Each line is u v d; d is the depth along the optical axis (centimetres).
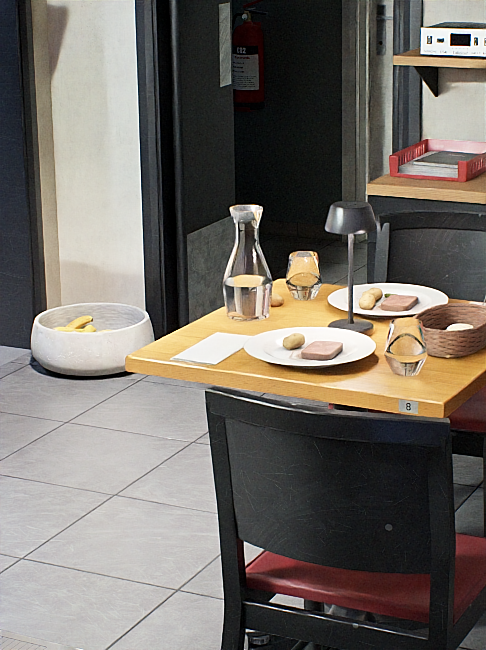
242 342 339.0
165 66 569.2
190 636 374.1
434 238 416.7
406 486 269.1
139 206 582.7
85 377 563.1
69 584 402.1
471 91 516.5
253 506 284.5
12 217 584.3
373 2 730.7
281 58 745.7
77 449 494.3
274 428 271.4
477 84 515.0
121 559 415.9
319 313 360.9
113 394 544.6
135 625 380.2
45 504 452.4
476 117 518.0
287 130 753.8
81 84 580.3
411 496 269.9
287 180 760.4
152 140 571.8
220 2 590.2
